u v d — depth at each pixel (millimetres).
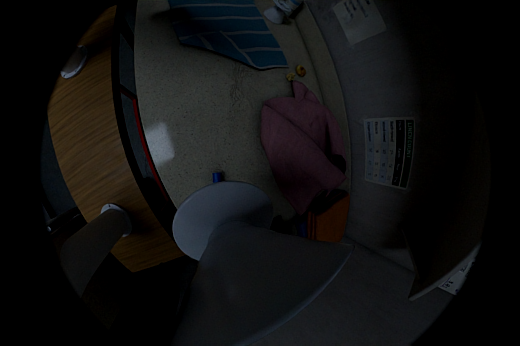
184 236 64
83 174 110
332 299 312
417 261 139
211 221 72
